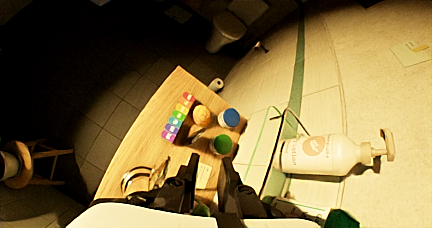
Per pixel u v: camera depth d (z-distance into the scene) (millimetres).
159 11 1206
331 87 316
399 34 148
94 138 869
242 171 463
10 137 428
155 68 1176
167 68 1240
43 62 588
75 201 713
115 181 340
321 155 167
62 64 699
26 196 349
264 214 58
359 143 203
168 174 428
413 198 84
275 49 820
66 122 741
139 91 1091
